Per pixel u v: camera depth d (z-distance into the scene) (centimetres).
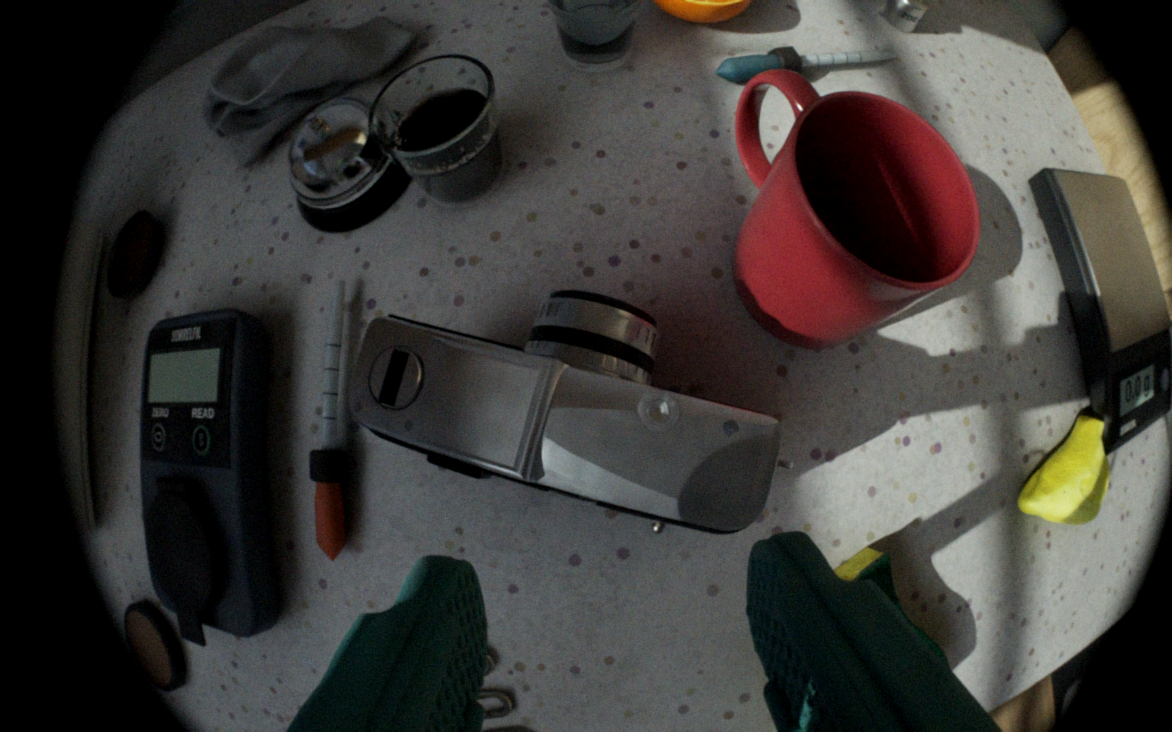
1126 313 20.9
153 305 24.5
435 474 22.8
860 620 6.2
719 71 25.7
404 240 25.0
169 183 26.3
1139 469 22.3
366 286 24.5
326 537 20.5
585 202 25.3
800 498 22.6
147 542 17.6
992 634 20.8
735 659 21.2
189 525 18.0
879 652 5.4
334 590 21.6
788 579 7.8
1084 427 21.0
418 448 16.1
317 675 20.5
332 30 24.1
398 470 22.8
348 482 22.7
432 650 6.4
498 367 15.0
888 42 28.2
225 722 19.2
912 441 23.1
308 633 21.0
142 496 19.2
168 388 20.2
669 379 23.7
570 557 22.2
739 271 23.1
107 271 23.3
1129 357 20.9
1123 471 22.4
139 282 23.6
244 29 29.2
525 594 21.8
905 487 22.6
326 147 21.2
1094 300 21.6
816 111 16.1
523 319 24.2
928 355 23.9
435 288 24.5
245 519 19.6
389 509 22.4
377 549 22.1
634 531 22.4
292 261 24.8
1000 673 20.2
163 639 19.0
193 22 25.0
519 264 24.7
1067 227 22.6
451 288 24.5
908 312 24.3
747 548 22.2
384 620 6.8
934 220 18.1
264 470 21.9
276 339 24.0
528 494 22.7
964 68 28.2
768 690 7.7
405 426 14.9
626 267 24.6
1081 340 23.1
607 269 24.6
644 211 25.2
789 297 19.5
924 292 14.7
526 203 25.3
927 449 23.0
